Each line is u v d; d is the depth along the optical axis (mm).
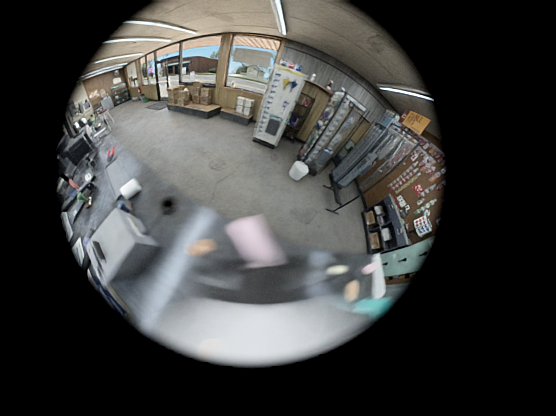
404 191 818
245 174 1732
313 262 82
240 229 154
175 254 196
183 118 2581
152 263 151
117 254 72
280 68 1182
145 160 1384
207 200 1298
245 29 1135
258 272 52
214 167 1679
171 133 2020
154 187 299
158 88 3091
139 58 1774
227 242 263
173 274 157
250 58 1857
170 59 2040
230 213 1264
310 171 2087
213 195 1366
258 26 955
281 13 456
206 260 213
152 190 289
